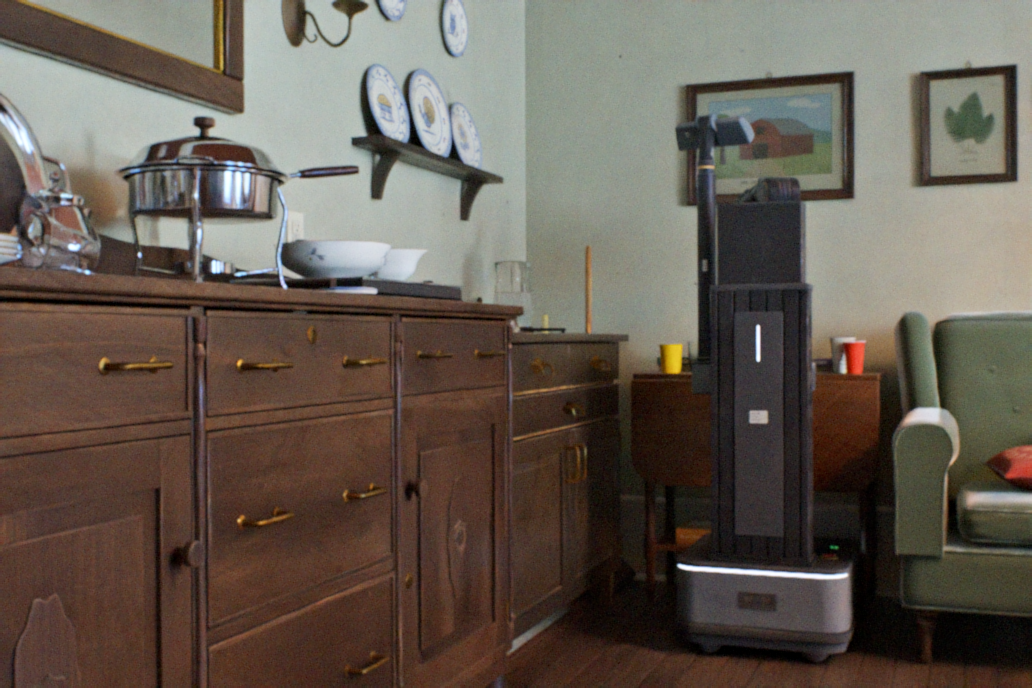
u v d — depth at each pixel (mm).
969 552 2901
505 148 4047
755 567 3011
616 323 4116
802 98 3877
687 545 3686
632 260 4094
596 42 4137
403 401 2114
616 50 4111
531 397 2892
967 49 3699
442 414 2274
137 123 2211
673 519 3961
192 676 1523
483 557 2478
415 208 3364
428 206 3448
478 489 2453
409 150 3099
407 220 3314
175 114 2320
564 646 3181
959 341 3502
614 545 3618
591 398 3376
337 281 2166
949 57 3718
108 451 1371
